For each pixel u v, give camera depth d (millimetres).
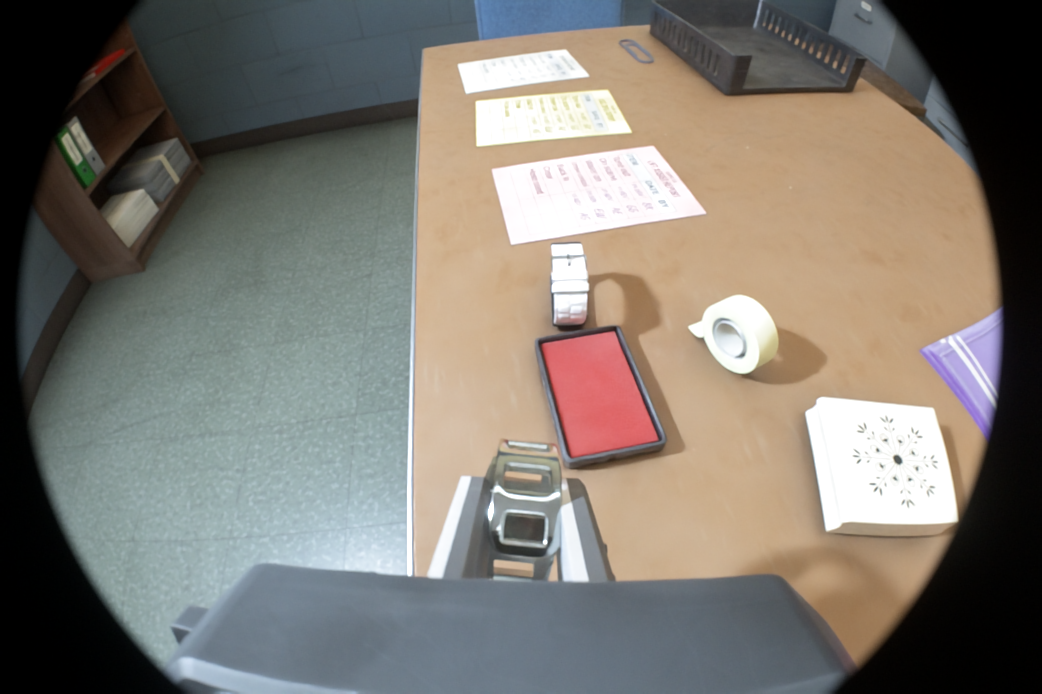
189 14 1723
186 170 2027
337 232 1695
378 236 1656
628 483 274
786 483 263
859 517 216
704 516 257
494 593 65
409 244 1609
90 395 1265
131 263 1619
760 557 237
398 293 1447
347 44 1984
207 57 1898
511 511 110
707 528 252
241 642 52
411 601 63
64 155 1261
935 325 329
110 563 912
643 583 66
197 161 2099
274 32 1879
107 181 1756
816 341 331
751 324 281
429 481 285
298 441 1120
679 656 52
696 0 792
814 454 264
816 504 252
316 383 1236
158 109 1817
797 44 727
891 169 482
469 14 1959
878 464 234
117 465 1096
